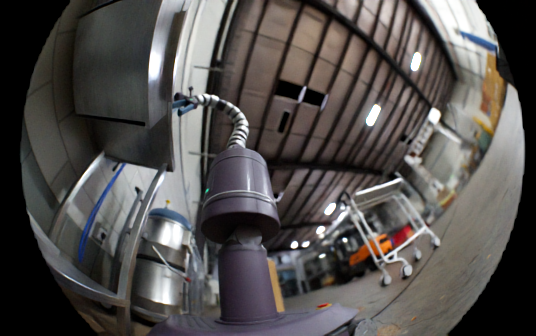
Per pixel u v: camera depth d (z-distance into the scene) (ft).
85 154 1.301
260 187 1.711
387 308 0.933
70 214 0.713
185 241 2.788
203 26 5.985
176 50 1.235
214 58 10.753
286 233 55.950
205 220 1.342
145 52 0.895
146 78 1.021
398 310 0.670
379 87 27.777
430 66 24.004
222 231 1.503
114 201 2.255
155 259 1.941
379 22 18.086
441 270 0.730
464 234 0.897
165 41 1.057
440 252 1.426
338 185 45.688
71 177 0.895
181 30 1.124
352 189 48.304
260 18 15.885
